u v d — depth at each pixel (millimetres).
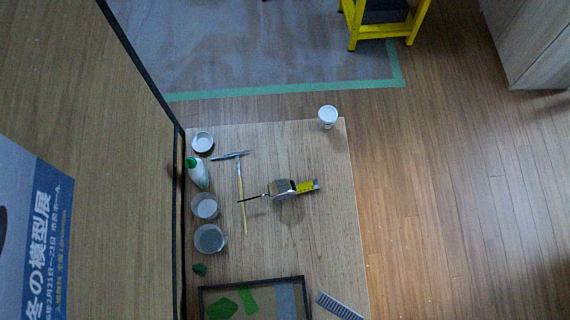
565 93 1995
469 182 1783
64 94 437
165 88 1923
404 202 1740
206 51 2011
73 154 452
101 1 544
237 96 1916
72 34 458
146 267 668
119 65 617
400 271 1626
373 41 2064
